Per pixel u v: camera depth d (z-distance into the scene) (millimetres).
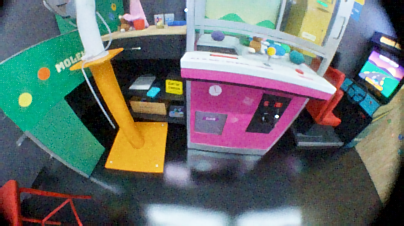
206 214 631
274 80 383
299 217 511
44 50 346
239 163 915
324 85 335
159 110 1188
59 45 428
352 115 793
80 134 681
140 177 808
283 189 704
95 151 831
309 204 560
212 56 436
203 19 379
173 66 1278
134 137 887
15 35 282
